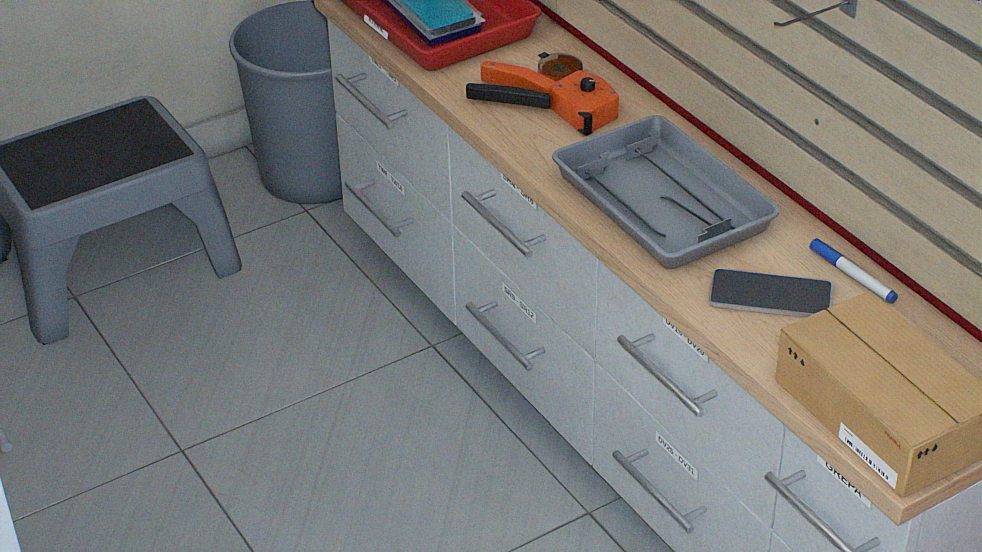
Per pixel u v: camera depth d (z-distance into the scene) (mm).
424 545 2476
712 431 2141
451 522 2511
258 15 3100
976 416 1809
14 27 2902
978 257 1942
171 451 2638
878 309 1944
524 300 2481
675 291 2102
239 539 2491
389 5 2651
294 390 2744
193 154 2850
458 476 2585
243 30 3076
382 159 2756
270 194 3169
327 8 2681
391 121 2579
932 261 2015
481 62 2531
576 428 2481
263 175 3153
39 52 2954
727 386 2071
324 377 2767
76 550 2478
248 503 2547
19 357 2818
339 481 2581
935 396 1827
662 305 2098
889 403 1820
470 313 2667
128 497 2561
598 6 2463
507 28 2535
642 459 2334
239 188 3186
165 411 2709
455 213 2584
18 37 2917
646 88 2467
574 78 2421
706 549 2265
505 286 2517
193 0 3070
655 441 2283
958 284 1989
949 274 1997
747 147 2264
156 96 3136
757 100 2207
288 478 2587
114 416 2702
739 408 2065
